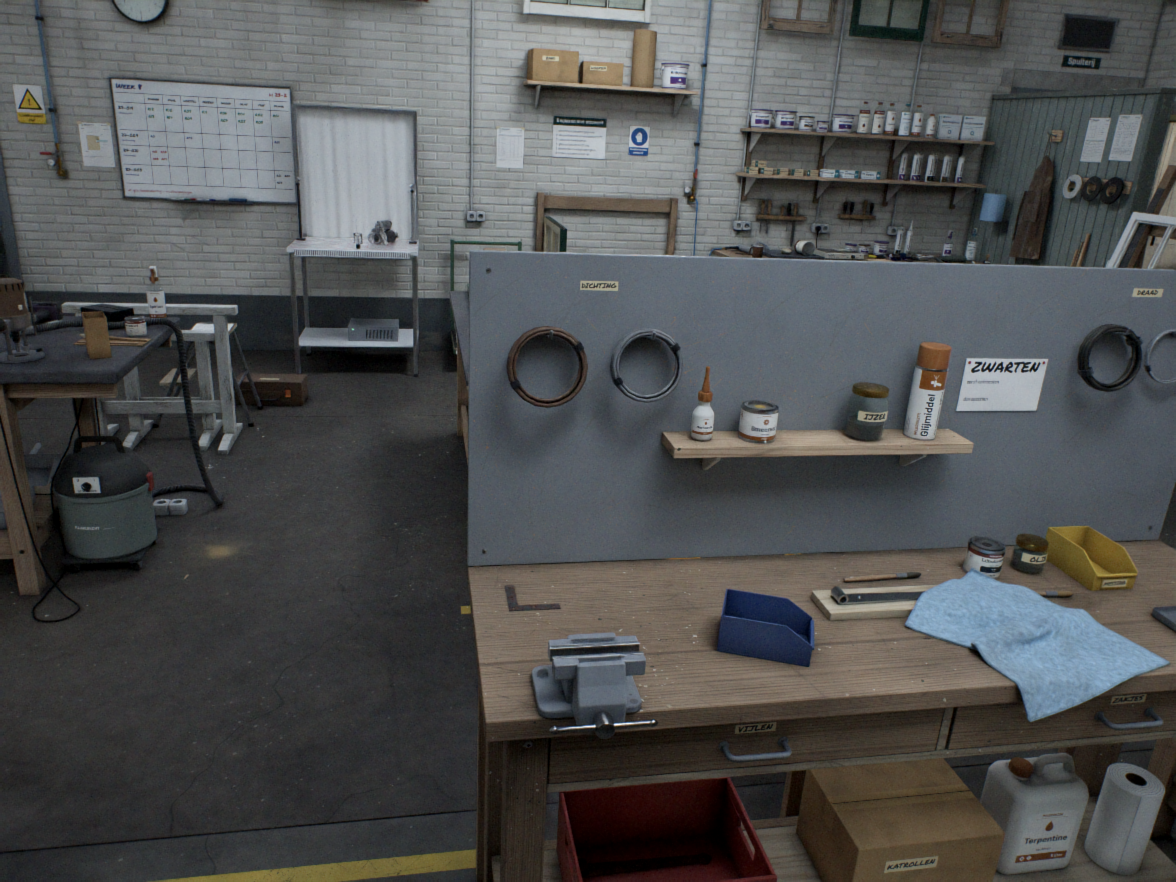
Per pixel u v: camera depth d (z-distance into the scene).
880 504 1.990
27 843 2.232
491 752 1.896
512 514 1.834
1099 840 2.049
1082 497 2.086
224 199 6.536
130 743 2.601
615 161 6.966
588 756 1.488
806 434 1.858
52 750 2.556
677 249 7.297
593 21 6.588
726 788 2.029
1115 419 2.027
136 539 3.516
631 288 1.715
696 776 1.548
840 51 6.970
